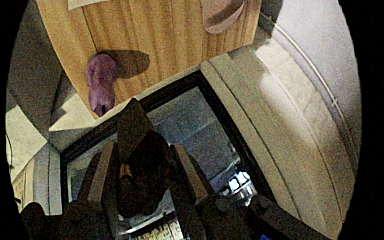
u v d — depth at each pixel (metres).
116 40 0.284
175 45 0.389
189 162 0.062
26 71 0.266
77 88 0.287
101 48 0.272
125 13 0.254
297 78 0.586
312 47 0.487
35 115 0.339
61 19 0.160
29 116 0.286
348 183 0.228
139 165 0.063
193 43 0.417
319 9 0.323
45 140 0.400
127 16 0.262
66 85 0.630
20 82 0.219
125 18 0.262
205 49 0.459
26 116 0.262
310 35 0.471
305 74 0.612
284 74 0.591
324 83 0.457
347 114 0.299
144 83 0.420
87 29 0.220
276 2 0.625
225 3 0.359
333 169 0.307
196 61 0.476
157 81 0.444
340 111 0.356
